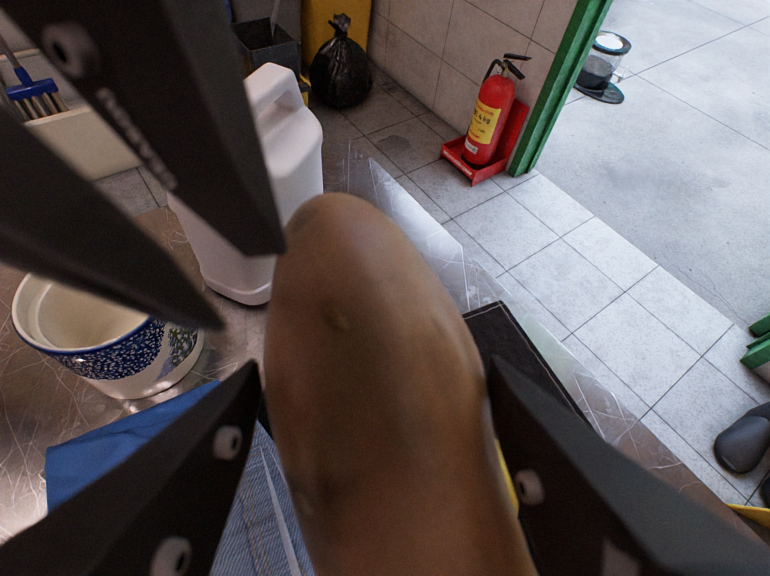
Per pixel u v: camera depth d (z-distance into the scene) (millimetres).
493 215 1631
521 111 1578
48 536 56
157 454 71
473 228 1581
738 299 1487
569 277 1481
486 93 1480
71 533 56
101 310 353
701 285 1511
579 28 1286
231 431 81
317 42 1935
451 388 90
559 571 76
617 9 2921
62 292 312
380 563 82
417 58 1926
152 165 64
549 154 1888
